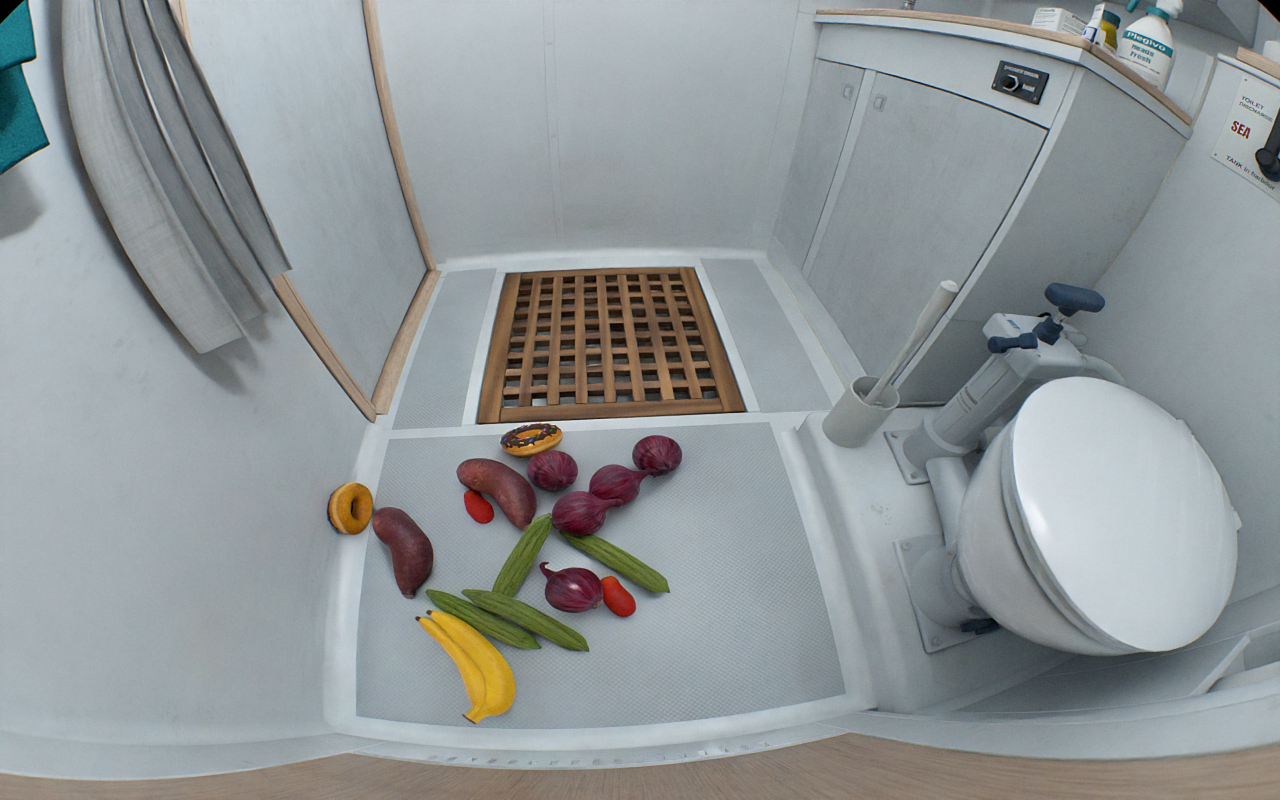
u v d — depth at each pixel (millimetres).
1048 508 253
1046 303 561
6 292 114
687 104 855
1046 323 423
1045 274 504
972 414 561
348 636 561
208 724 247
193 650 282
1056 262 481
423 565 610
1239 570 248
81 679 131
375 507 714
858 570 611
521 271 1191
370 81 635
